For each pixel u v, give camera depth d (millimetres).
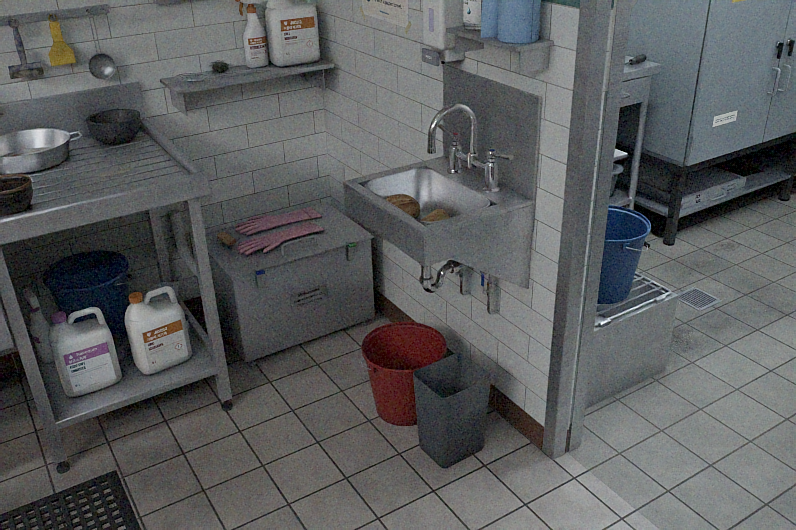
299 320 2949
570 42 1876
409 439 2553
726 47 3317
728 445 2488
